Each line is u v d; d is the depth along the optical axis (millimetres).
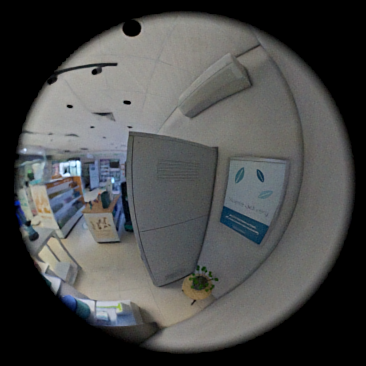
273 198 324
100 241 1162
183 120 1126
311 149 89
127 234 1740
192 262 880
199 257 890
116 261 958
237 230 509
